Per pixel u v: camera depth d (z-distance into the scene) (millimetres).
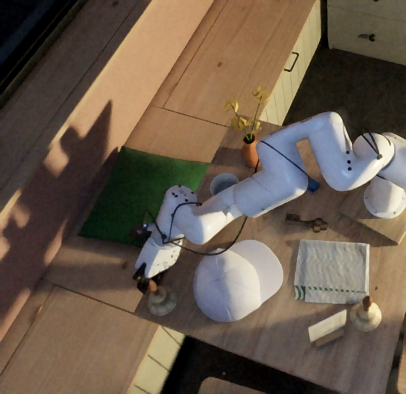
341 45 2913
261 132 1822
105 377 1684
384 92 2824
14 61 1800
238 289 1429
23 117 1717
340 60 2951
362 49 2882
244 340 1456
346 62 2942
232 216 1320
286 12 2534
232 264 1464
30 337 1756
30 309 1805
